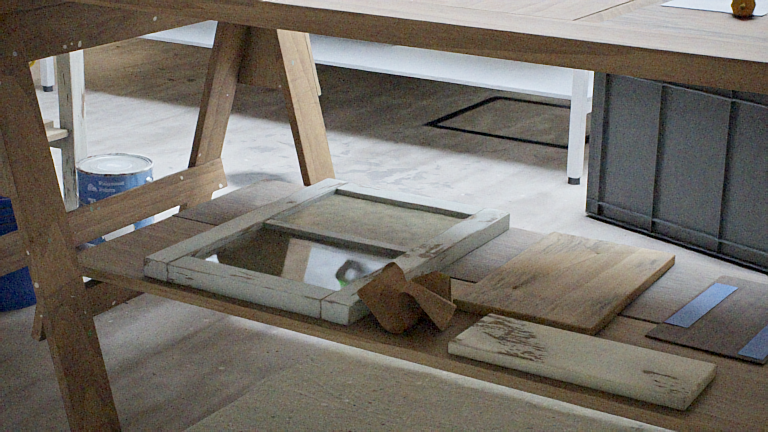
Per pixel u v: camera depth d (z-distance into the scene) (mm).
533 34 1645
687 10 1883
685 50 1563
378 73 4930
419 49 4177
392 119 4297
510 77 3825
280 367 2524
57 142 3258
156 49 5266
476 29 1682
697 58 1548
